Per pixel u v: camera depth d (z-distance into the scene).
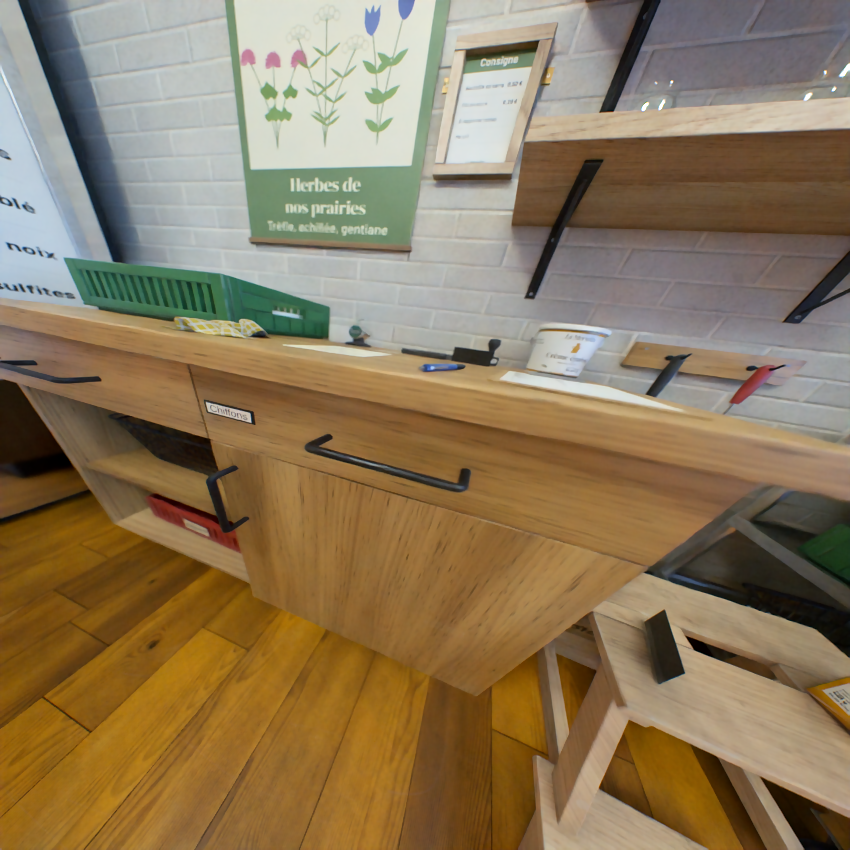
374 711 0.465
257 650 0.527
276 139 0.551
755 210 0.365
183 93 0.570
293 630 0.571
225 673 0.486
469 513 0.251
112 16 0.543
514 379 0.245
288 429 0.274
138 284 0.437
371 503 0.289
